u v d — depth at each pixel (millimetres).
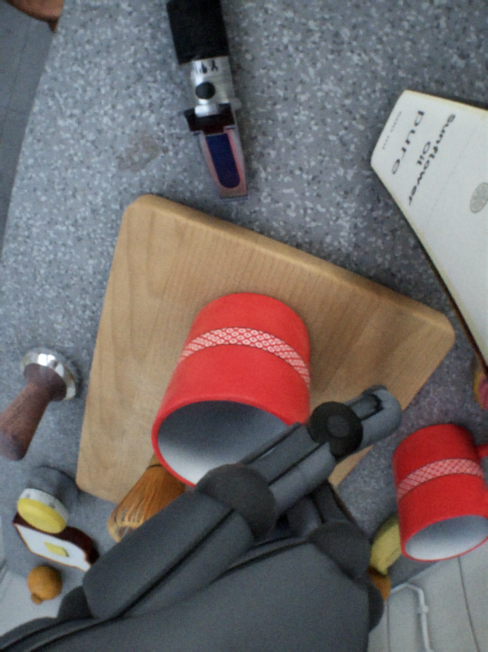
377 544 409
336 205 252
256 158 243
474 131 107
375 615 74
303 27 195
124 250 264
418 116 161
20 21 927
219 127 209
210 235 251
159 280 272
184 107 231
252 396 192
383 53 196
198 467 242
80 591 65
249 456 95
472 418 330
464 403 322
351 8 184
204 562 66
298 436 97
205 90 196
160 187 261
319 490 102
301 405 211
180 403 197
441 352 273
